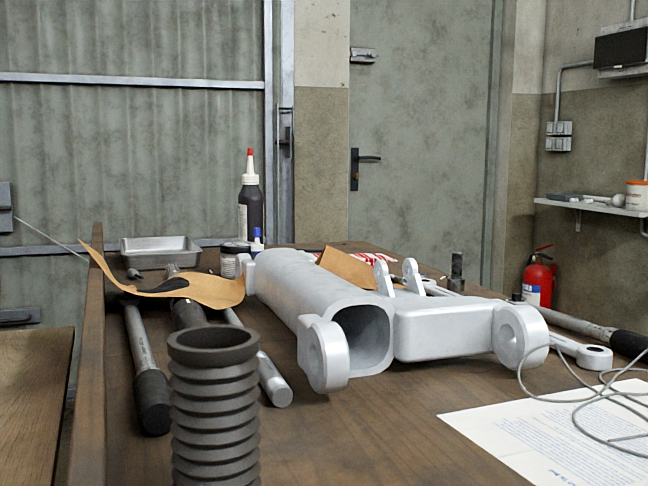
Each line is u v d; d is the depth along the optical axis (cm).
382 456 52.2
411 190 340.0
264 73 288.2
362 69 321.7
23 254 266.9
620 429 57.3
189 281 98.1
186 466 41.2
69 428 256.5
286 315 81.4
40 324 276.6
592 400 63.0
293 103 296.7
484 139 349.5
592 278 308.7
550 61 330.3
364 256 137.7
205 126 285.4
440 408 61.6
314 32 295.3
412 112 333.7
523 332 66.4
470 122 345.3
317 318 66.1
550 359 75.7
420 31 328.6
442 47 333.7
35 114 264.2
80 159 272.1
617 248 292.8
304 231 307.9
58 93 265.8
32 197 268.4
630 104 282.1
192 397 40.1
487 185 350.3
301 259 92.3
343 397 64.1
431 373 70.9
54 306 276.2
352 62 319.5
